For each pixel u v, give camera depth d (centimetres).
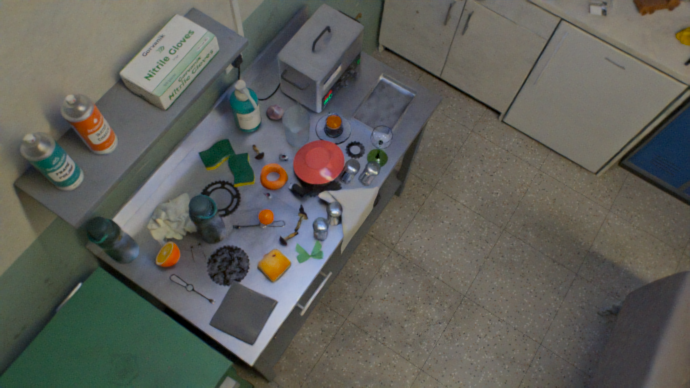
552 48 239.8
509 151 296.9
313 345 253.0
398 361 252.5
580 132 271.2
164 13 140.4
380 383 248.4
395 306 261.9
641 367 191.1
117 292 168.4
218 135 192.4
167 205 175.6
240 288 171.3
